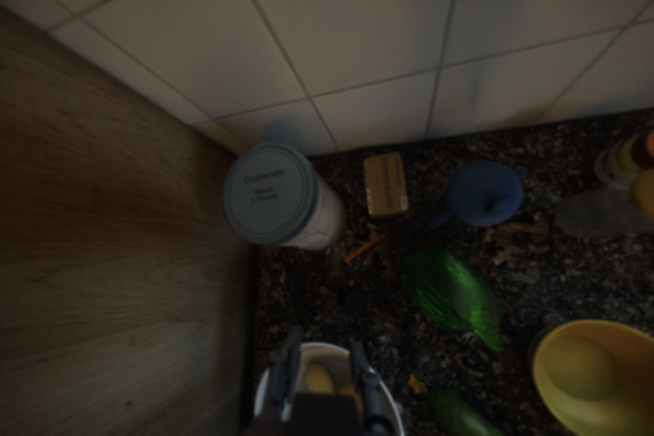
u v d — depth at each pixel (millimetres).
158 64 239
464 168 278
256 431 111
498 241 333
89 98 233
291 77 256
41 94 202
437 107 304
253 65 240
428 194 371
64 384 209
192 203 345
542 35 206
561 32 204
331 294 375
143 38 211
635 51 222
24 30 194
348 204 411
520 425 298
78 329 219
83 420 220
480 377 318
